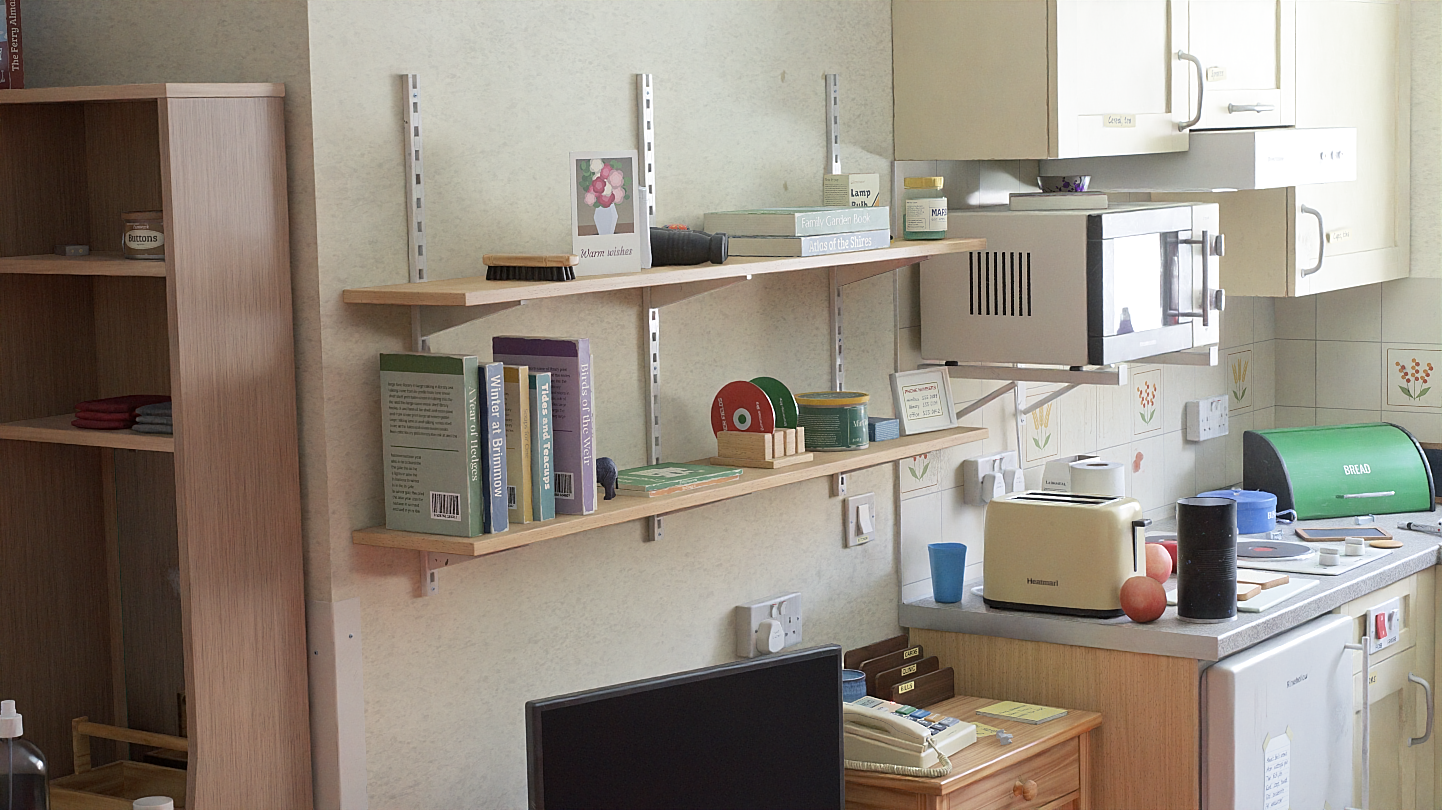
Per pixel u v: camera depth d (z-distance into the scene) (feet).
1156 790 14.143
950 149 14.496
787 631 13.864
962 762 13.129
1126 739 14.219
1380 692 15.936
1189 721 13.983
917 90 14.581
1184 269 14.933
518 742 12.223
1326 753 15.008
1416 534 16.956
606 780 11.785
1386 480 17.805
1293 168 15.679
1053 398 15.861
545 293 11.124
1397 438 18.067
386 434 11.176
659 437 12.958
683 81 13.054
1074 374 14.393
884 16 14.578
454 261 11.698
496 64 11.873
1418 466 17.911
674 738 12.014
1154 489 17.611
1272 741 14.354
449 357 10.907
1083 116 14.326
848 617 14.553
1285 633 14.768
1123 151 14.742
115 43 11.578
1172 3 15.169
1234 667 13.938
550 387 11.352
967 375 14.794
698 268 12.034
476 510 10.969
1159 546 15.272
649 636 13.031
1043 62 14.101
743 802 12.304
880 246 13.393
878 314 14.668
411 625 11.572
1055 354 14.320
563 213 12.319
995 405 15.763
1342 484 17.708
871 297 14.599
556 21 12.212
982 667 14.709
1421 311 18.473
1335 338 18.871
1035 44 14.118
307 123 10.940
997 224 14.448
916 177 14.128
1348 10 17.416
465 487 10.929
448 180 11.640
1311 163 15.900
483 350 11.889
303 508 11.192
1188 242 14.904
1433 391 18.483
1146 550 15.246
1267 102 16.340
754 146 13.591
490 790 12.071
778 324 13.849
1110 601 14.369
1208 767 14.034
